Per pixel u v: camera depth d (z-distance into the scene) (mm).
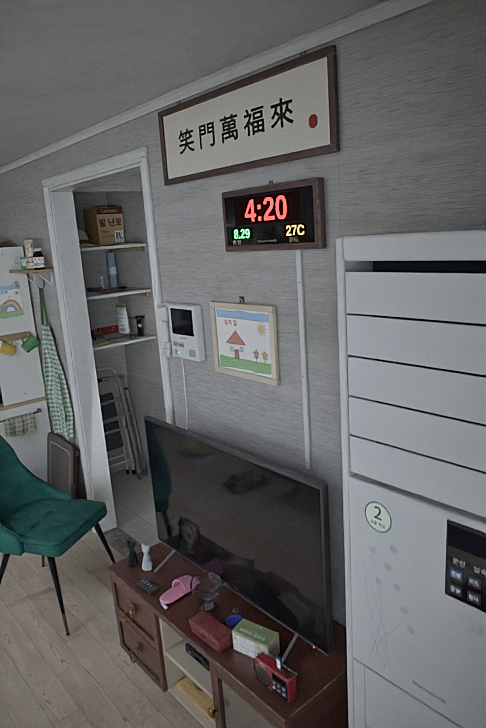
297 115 1568
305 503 1584
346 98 1445
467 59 1189
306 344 1738
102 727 2043
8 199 3489
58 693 2216
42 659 2409
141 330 3878
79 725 2057
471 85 1194
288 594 1731
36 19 1249
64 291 3090
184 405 2362
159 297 2317
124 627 2313
